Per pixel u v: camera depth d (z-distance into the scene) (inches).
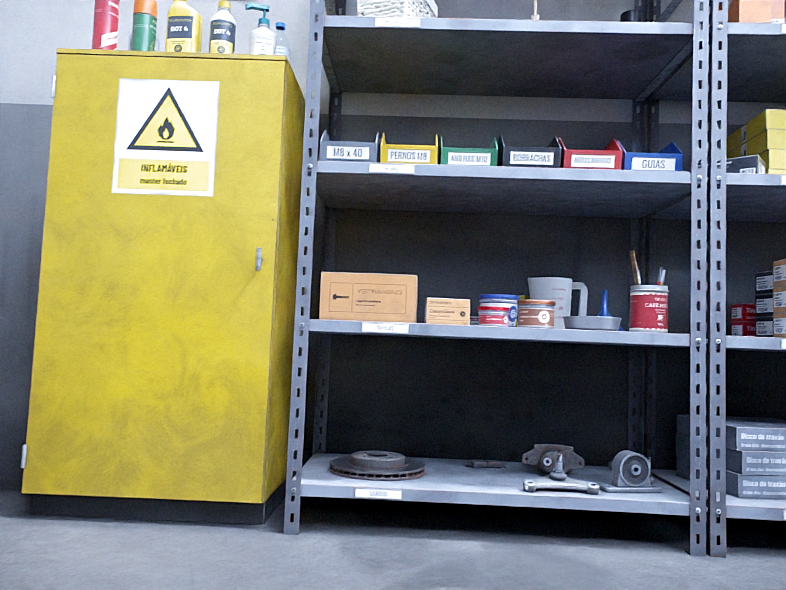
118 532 64.48
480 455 84.31
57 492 67.75
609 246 85.84
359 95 88.33
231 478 67.34
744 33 68.32
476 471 76.35
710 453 65.16
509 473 75.99
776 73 77.44
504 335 66.72
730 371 84.21
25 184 88.74
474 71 79.67
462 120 87.66
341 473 70.67
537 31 69.14
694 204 67.04
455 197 77.68
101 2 75.00
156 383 68.30
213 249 69.18
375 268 86.52
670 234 85.73
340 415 85.21
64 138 70.54
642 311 69.13
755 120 76.61
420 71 80.28
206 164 69.86
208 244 69.23
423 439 84.67
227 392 68.01
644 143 85.82
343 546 62.62
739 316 79.39
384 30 70.16
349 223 87.07
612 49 72.59
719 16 68.41
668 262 85.47
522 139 87.24
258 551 60.24
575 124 87.18
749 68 76.33
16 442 86.18
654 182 67.48
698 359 65.87
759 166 71.31
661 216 83.97
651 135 86.45
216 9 89.80
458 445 84.49
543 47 72.69
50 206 70.03
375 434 84.90
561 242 86.06
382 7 72.01
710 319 66.13
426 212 86.88
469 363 85.24
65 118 70.70
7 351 87.11
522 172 67.92
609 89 83.63
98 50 71.16
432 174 68.18
